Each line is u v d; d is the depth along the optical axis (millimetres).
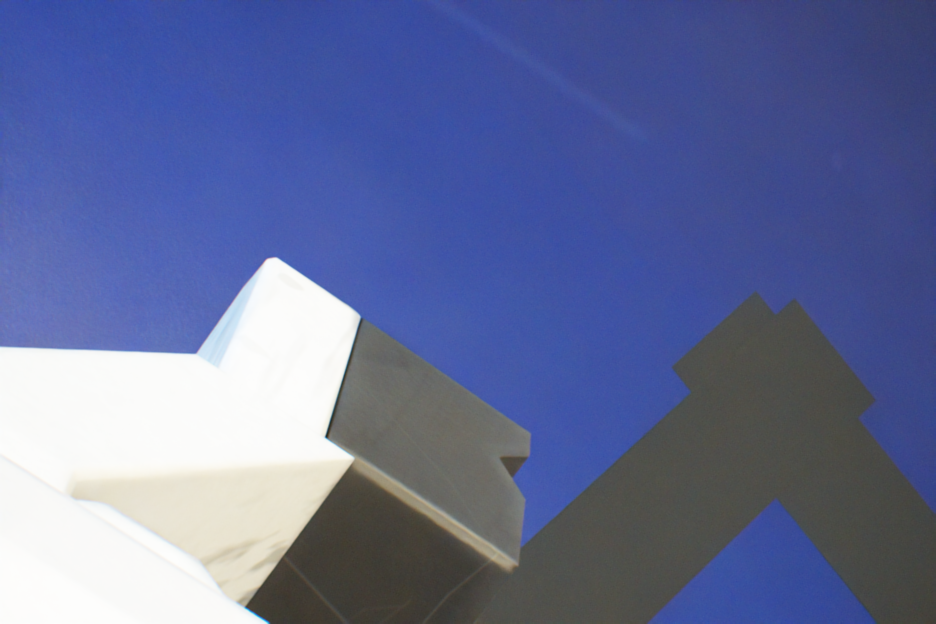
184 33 576
